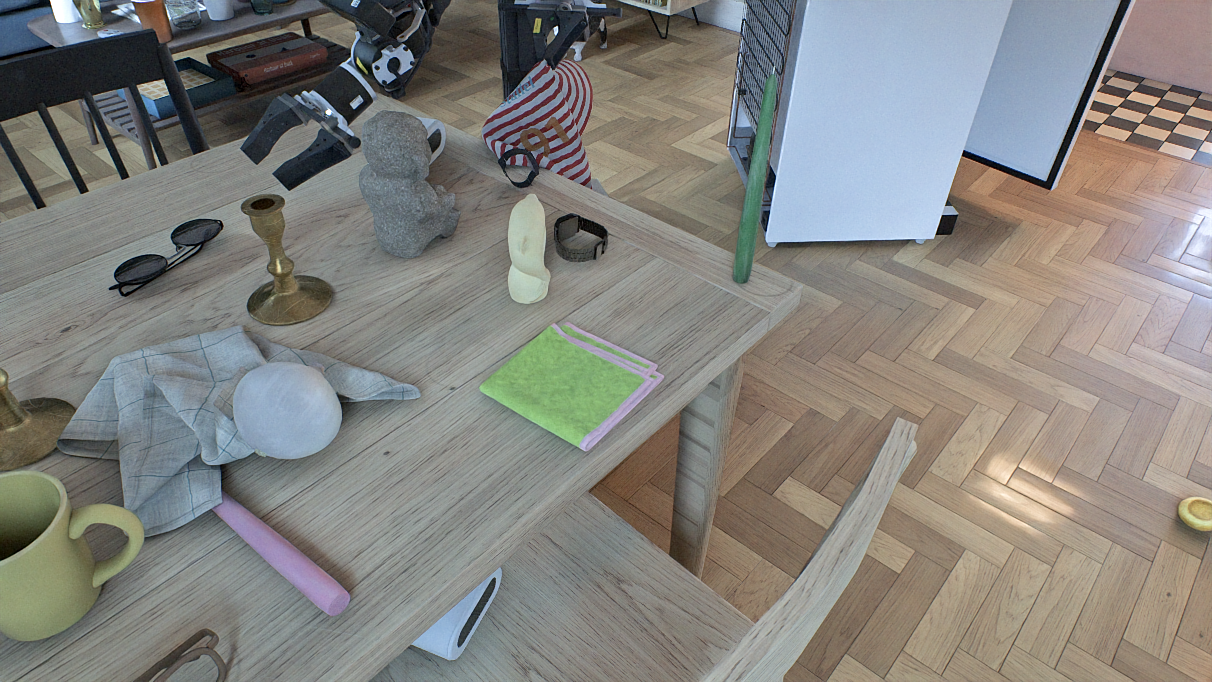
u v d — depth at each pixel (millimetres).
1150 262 2331
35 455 693
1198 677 1354
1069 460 1728
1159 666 1368
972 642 1395
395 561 623
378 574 613
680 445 1062
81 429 709
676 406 792
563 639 893
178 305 867
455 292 894
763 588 1470
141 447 687
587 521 1018
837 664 1360
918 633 1407
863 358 1976
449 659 855
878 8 1918
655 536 1555
